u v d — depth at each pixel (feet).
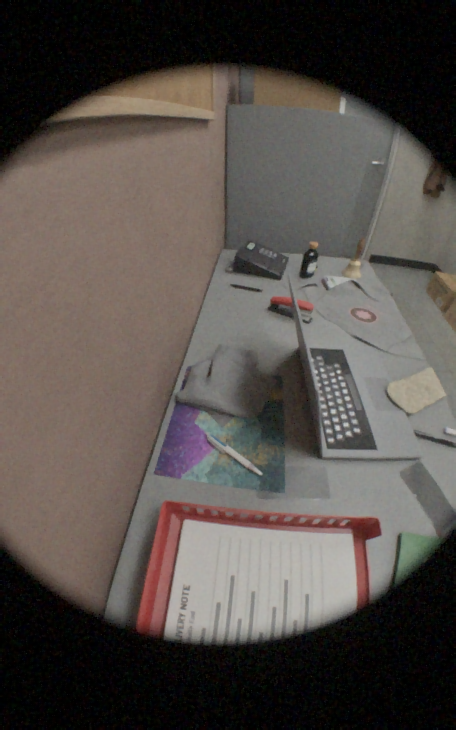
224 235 4.341
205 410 1.864
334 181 3.508
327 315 2.731
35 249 0.616
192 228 2.187
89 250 0.848
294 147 3.282
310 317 2.673
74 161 0.689
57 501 0.781
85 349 0.896
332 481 1.522
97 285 0.925
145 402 1.527
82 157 0.719
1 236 0.506
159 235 1.466
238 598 1.059
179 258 1.911
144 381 1.479
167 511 1.321
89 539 0.980
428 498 1.399
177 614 1.003
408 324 6.484
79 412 0.890
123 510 1.318
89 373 0.934
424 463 1.566
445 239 7.957
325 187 3.590
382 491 1.460
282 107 2.940
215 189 3.043
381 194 7.581
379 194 7.649
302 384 2.072
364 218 8.325
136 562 1.218
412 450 1.587
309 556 1.183
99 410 1.025
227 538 1.256
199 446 1.697
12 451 0.597
